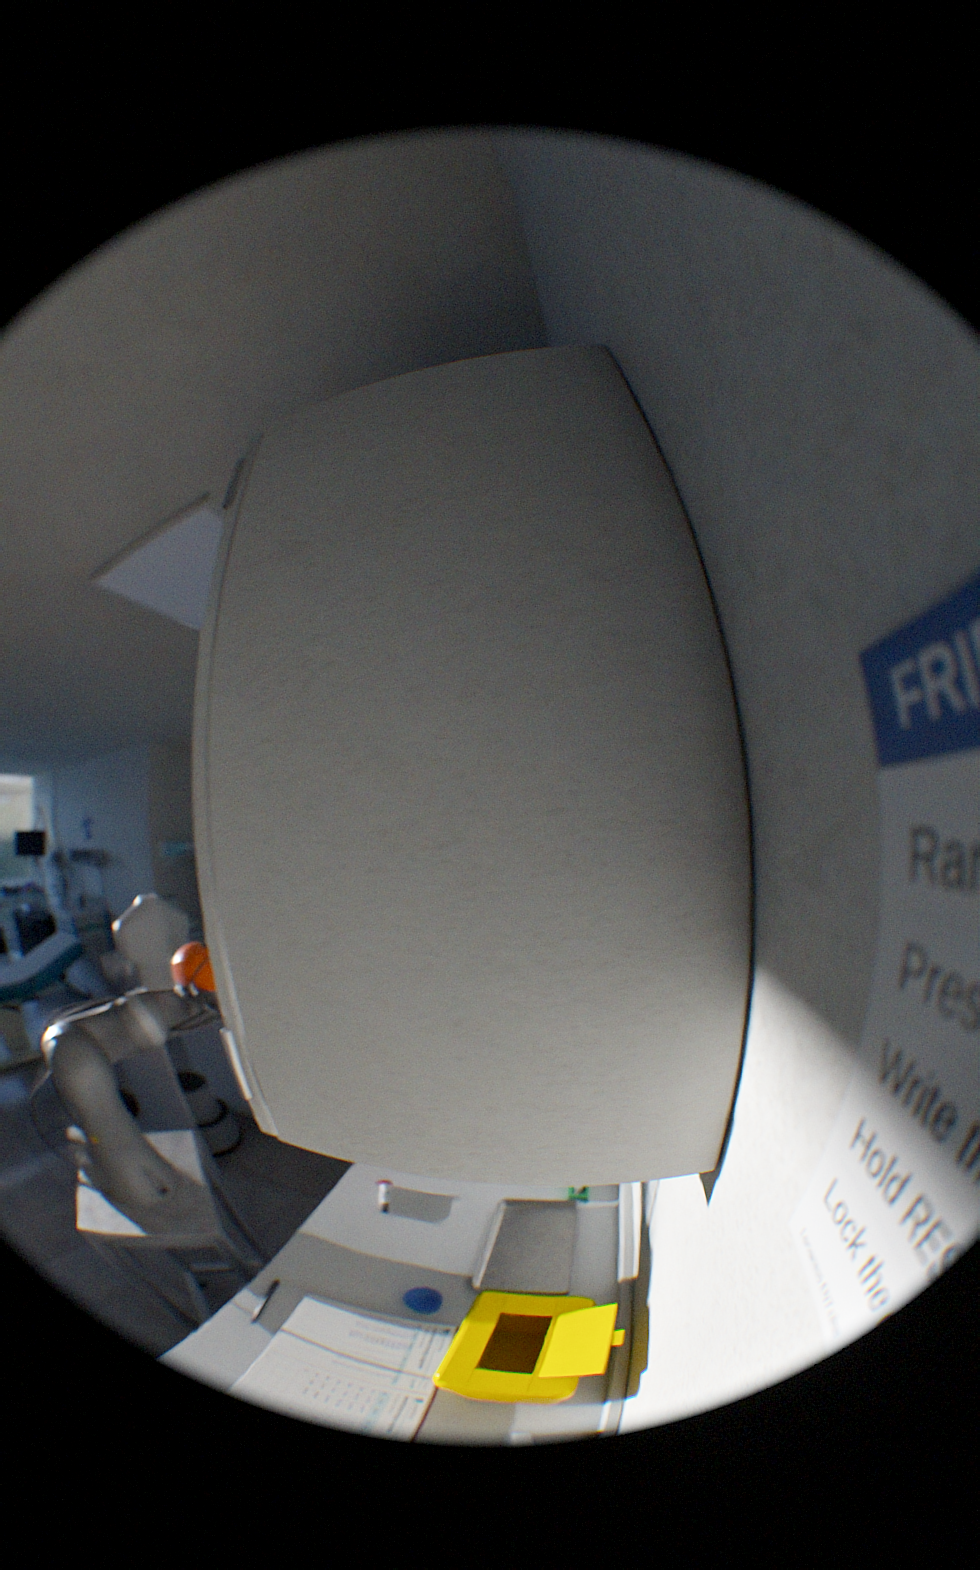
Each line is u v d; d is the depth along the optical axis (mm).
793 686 134
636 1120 189
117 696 2035
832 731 111
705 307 76
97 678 1710
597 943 202
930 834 62
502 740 216
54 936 2376
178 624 1456
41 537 632
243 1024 240
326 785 234
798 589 114
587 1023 200
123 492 664
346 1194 610
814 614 108
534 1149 198
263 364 473
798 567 110
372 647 233
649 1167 183
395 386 251
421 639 228
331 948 228
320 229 178
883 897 81
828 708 111
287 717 242
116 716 2380
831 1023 102
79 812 3496
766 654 153
